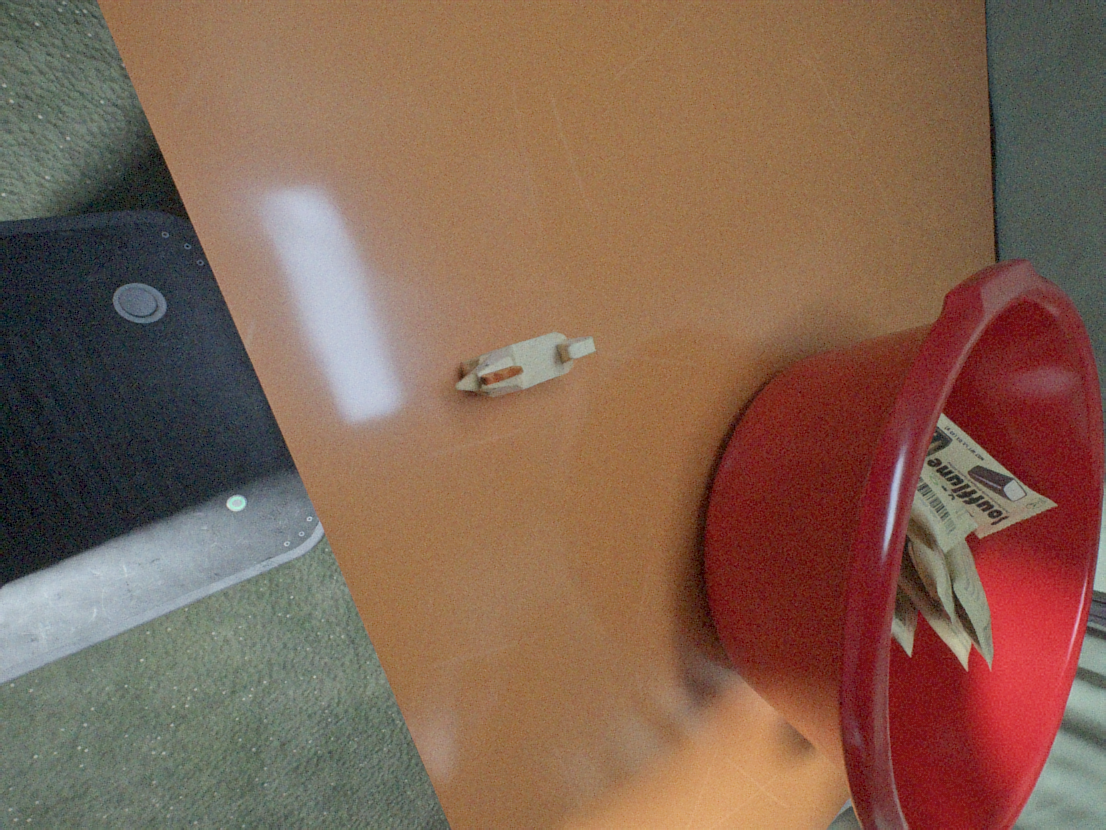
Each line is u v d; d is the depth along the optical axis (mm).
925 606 318
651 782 315
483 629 242
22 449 461
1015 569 389
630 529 290
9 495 457
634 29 266
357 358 202
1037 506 374
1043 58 481
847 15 372
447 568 230
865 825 205
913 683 383
